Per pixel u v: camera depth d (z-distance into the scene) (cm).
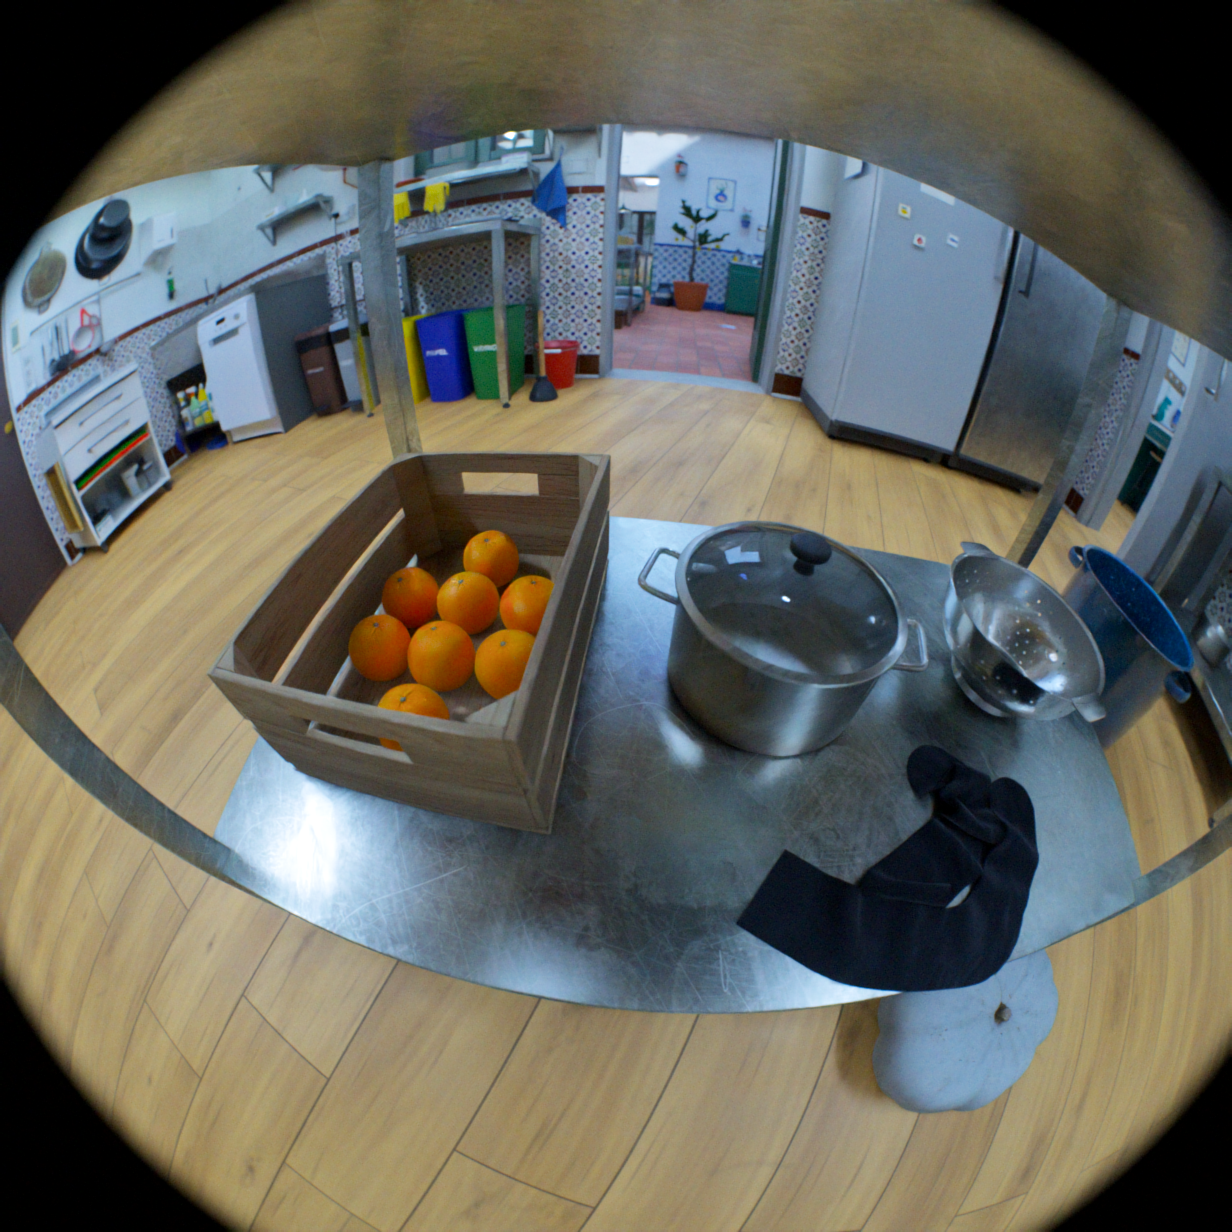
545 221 153.4
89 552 107.0
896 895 31.4
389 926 29.3
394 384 54.8
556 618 33.2
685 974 29.2
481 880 33.7
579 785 41.0
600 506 49.6
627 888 34.4
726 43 10.5
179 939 32.2
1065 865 32.0
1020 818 37.1
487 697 46.4
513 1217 17.1
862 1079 32.5
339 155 22.3
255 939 38.2
